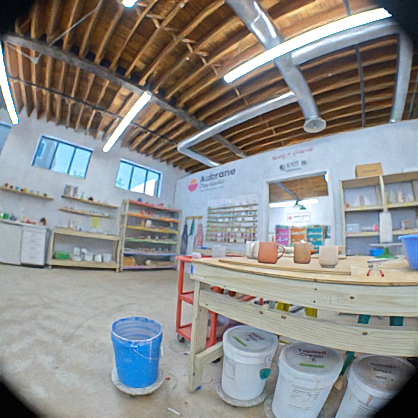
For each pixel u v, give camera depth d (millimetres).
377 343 282
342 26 791
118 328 851
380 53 1125
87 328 1227
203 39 1669
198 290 856
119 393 614
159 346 800
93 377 676
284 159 3248
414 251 349
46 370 558
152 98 2600
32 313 1087
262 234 3320
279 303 1198
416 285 234
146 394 659
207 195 4682
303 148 2975
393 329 265
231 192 4105
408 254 387
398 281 279
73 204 3559
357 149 2219
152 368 713
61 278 2363
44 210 3036
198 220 4754
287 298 508
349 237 2173
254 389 618
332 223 2406
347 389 361
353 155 2268
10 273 1726
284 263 738
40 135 2934
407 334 224
